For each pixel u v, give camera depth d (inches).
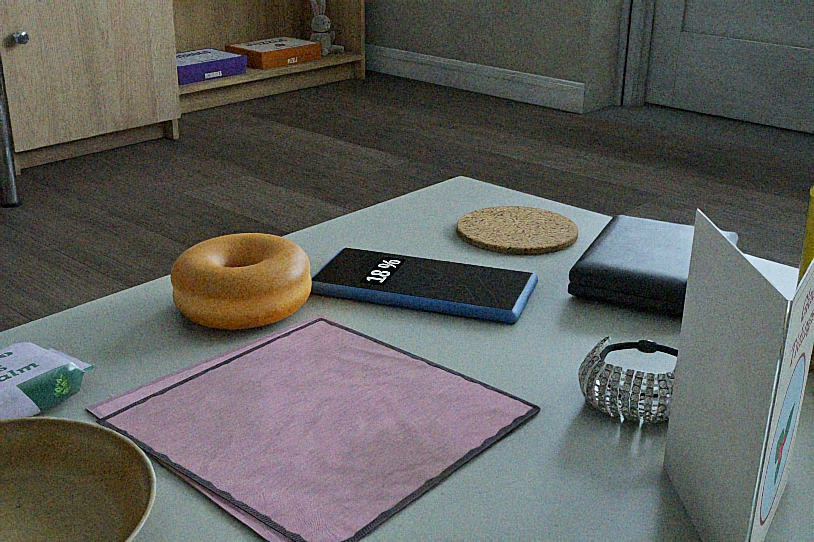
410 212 33.83
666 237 28.93
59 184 92.19
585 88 118.38
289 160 100.19
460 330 25.55
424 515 18.43
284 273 25.08
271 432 20.78
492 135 109.95
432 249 30.72
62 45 93.57
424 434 20.78
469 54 128.71
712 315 17.19
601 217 33.60
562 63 119.47
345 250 29.49
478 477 19.56
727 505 16.63
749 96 114.93
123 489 18.38
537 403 22.22
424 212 33.85
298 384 22.66
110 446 19.04
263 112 118.26
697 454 18.03
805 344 17.08
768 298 14.89
